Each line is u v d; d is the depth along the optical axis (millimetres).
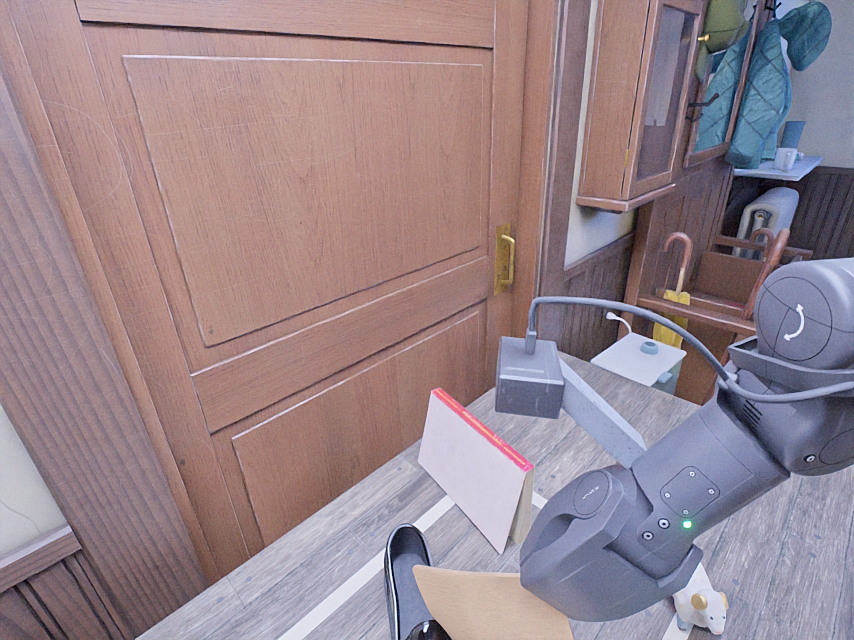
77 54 451
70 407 472
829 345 229
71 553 514
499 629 401
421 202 862
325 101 662
